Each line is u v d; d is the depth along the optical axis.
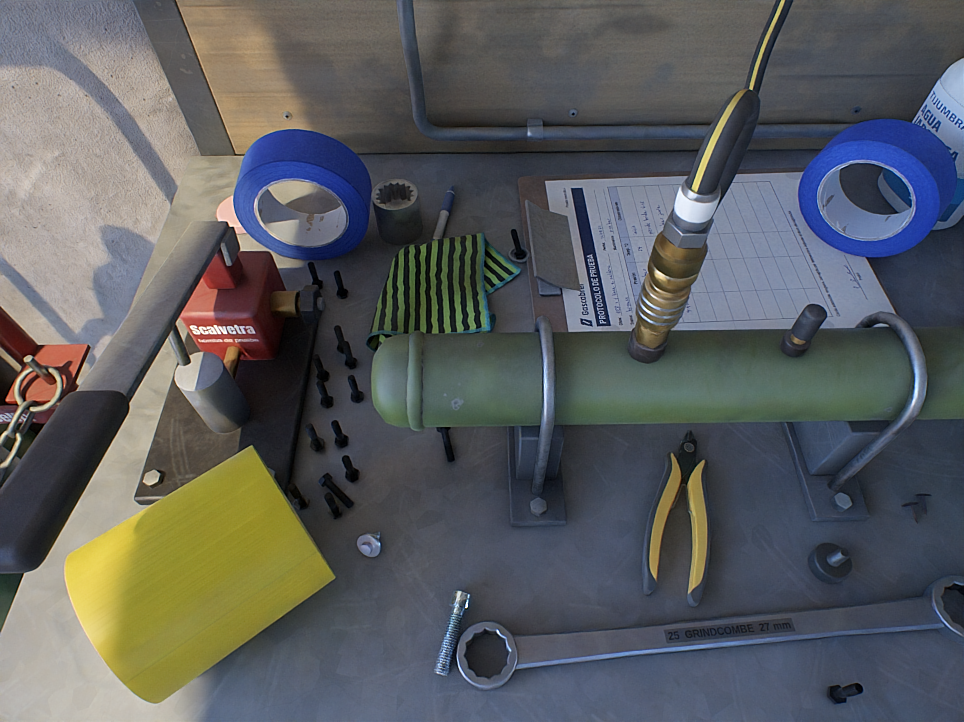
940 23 0.597
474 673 0.394
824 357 0.384
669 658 0.410
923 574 0.441
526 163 0.697
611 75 0.634
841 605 0.429
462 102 0.656
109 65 0.650
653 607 0.428
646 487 0.478
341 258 0.614
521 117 0.672
